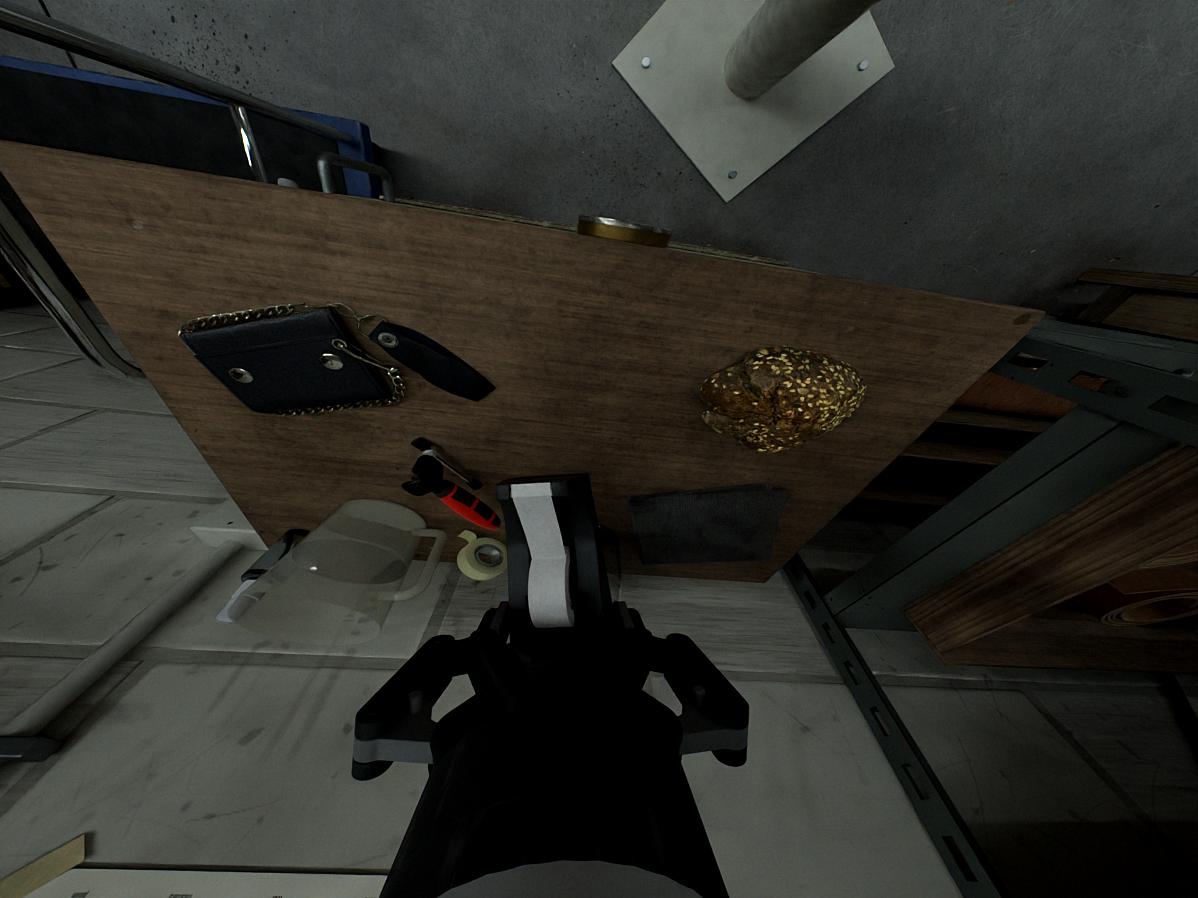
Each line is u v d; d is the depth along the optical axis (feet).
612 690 0.455
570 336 0.892
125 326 0.863
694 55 2.616
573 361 0.938
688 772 1.087
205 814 0.881
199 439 1.099
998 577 1.156
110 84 2.356
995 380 1.664
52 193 0.689
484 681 0.534
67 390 2.289
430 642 0.583
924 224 3.382
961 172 3.123
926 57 2.664
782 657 1.439
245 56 2.624
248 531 1.420
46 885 0.762
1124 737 1.364
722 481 1.251
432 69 2.678
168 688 1.080
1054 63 2.692
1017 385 1.683
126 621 1.216
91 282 0.796
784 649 1.470
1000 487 1.021
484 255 0.769
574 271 0.792
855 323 0.878
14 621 1.169
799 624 1.581
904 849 1.008
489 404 1.025
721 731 0.449
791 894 0.907
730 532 1.416
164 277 0.791
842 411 0.920
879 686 1.376
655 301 0.837
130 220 0.720
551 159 3.034
